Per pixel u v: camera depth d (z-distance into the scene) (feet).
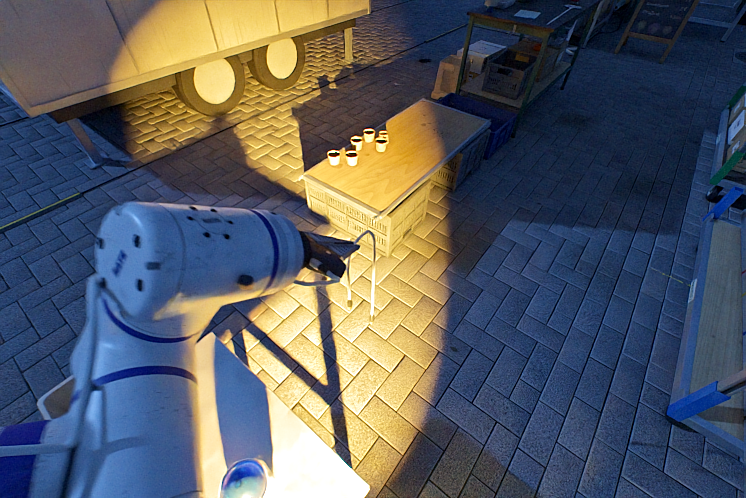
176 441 0.896
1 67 5.869
